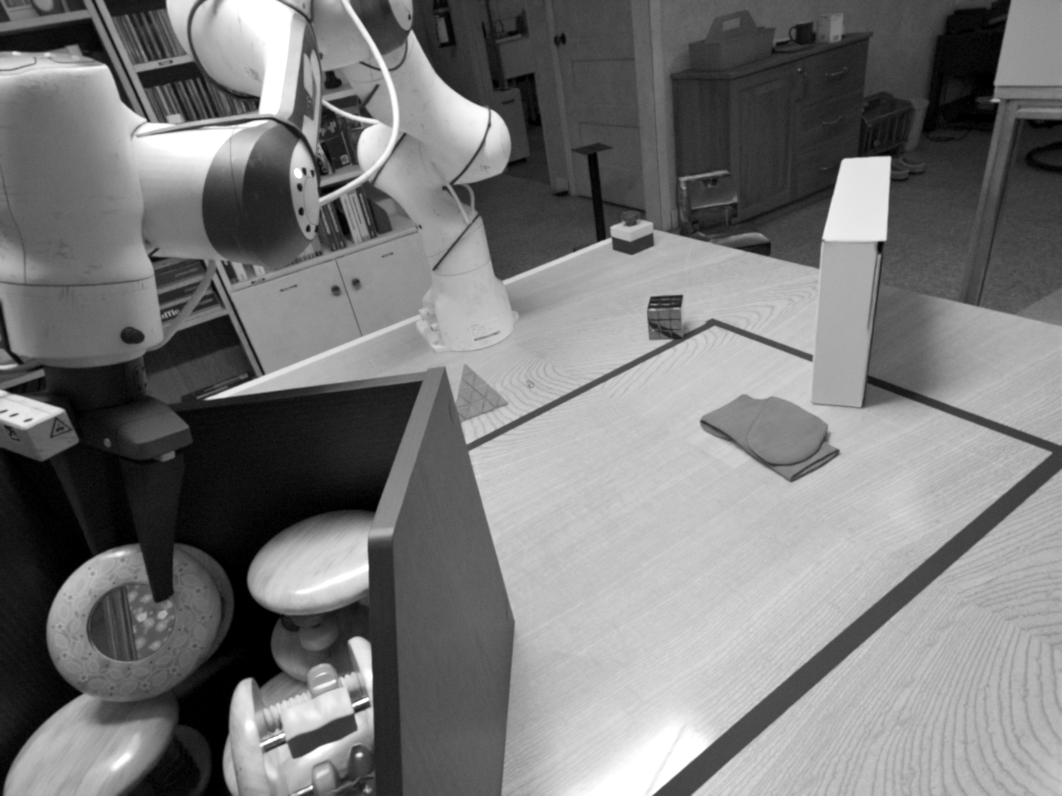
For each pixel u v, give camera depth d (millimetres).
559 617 661
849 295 789
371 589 347
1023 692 525
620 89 3810
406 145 1031
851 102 3459
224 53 579
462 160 1019
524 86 7437
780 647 592
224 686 642
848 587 634
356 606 559
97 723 513
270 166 461
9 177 379
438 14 5055
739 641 604
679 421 907
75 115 385
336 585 471
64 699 574
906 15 3999
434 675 393
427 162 1034
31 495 564
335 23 718
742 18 3170
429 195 1087
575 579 699
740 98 3076
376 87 890
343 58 758
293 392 513
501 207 4700
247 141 459
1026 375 864
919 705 529
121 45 1963
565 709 576
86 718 519
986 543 650
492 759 509
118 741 497
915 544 664
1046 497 687
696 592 658
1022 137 4018
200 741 577
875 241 748
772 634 604
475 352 1191
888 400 868
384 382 501
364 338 1336
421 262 2691
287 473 549
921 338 981
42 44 2084
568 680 600
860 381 843
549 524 777
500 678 569
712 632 617
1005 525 665
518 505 816
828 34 3232
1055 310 1900
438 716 392
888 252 2974
